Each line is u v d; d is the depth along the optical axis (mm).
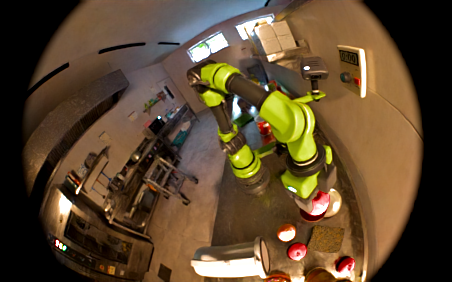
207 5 1177
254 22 2370
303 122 109
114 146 1854
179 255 1051
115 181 1425
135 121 2485
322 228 232
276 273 203
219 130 372
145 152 1975
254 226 401
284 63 479
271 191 484
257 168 461
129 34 887
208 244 1086
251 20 2330
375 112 111
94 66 822
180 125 4137
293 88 874
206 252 284
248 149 437
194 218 1468
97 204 1134
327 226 235
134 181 1573
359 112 191
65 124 489
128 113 2307
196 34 2732
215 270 216
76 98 620
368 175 167
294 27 306
